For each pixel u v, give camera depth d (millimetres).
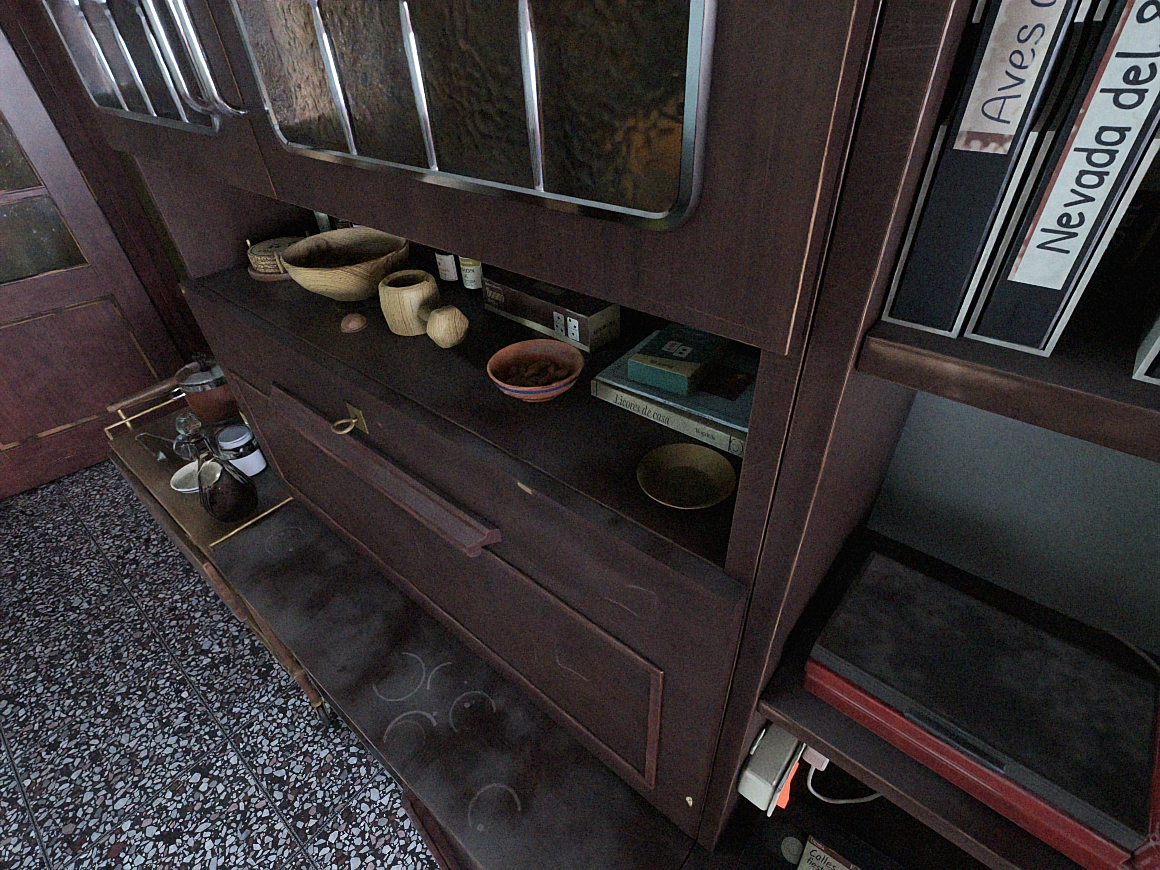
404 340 701
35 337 2201
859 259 242
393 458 663
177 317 2495
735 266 261
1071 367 232
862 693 420
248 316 783
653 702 531
